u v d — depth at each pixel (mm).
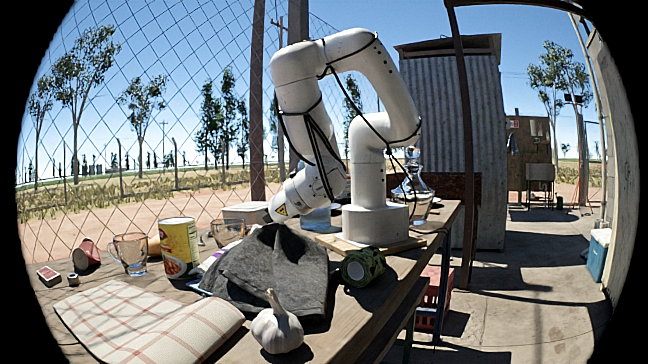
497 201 2709
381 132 631
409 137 601
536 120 4829
